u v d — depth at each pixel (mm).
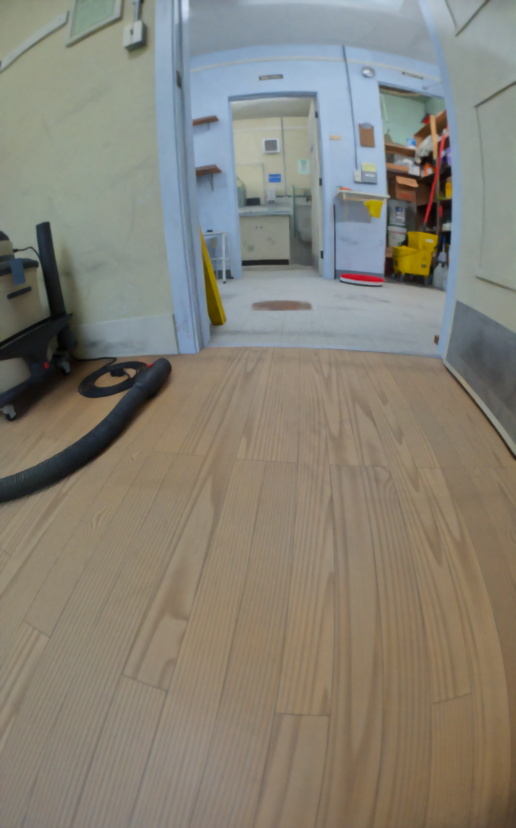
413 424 566
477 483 403
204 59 1456
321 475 469
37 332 652
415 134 2497
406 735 140
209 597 308
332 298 1738
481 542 309
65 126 550
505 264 411
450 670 184
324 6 606
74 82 435
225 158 2162
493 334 507
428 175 2590
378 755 130
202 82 1650
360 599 287
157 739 162
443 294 2310
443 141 1861
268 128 3326
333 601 291
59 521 401
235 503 433
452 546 318
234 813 95
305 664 232
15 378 679
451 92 345
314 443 540
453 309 712
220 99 1772
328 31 952
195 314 923
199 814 93
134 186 695
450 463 455
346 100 1583
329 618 274
